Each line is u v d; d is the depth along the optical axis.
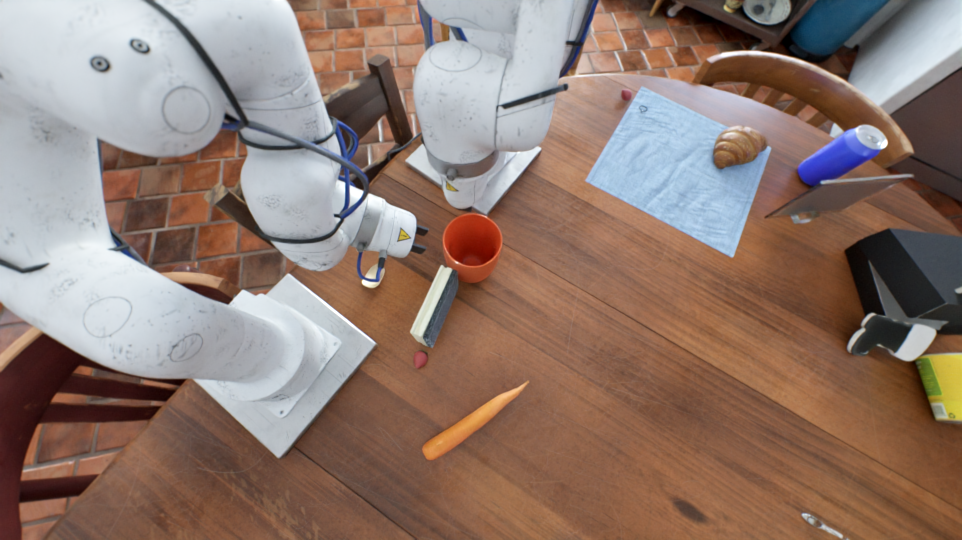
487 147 0.318
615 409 0.547
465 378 0.550
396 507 0.481
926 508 0.524
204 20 0.214
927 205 0.739
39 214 0.274
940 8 1.592
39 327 0.276
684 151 0.749
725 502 0.510
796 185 0.736
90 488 0.470
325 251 0.398
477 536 0.475
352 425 0.515
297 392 0.499
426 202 0.663
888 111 1.594
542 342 0.579
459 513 0.484
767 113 0.809
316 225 0.358
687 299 0.624
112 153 1.521
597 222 0.671
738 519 0.503
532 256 0.635
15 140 0.246
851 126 0.836
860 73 1.916
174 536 0.454
